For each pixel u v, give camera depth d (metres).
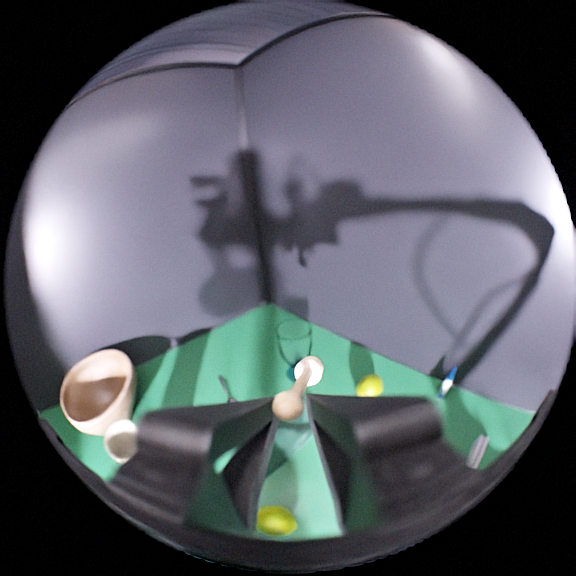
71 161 0.290
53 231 0.316
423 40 0.120
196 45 0.675
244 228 0.762
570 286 0.104
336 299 0.628
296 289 0.750
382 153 0.375
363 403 0.051
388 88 0.287
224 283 0.762
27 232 0.220
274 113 0.522
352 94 0.348
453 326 0.387
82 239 0.400
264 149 0.611
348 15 0.158
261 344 0.677
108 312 0.498
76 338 0.423
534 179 0.145
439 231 0.354
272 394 0.496
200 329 0.735
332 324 0.678
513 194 0.207
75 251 0.390
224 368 0.588
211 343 0.698
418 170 0.337
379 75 0.280
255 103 0.552
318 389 0.497
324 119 0.429
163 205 0.550
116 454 0.200
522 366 0.251
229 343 0.693
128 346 0.559
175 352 0.660
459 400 0.370
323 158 0.482
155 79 0.355
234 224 0.730
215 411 0.052
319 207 0.553
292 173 0.572
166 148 0.497
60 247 0.348
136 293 0.554
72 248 0.381
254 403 0.073
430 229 0.367
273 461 0.324
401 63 0.226
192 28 0.397
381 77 0.280
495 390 0.316
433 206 0.345
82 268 0.417
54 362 0.349
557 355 0.140
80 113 0.213
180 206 0.587
